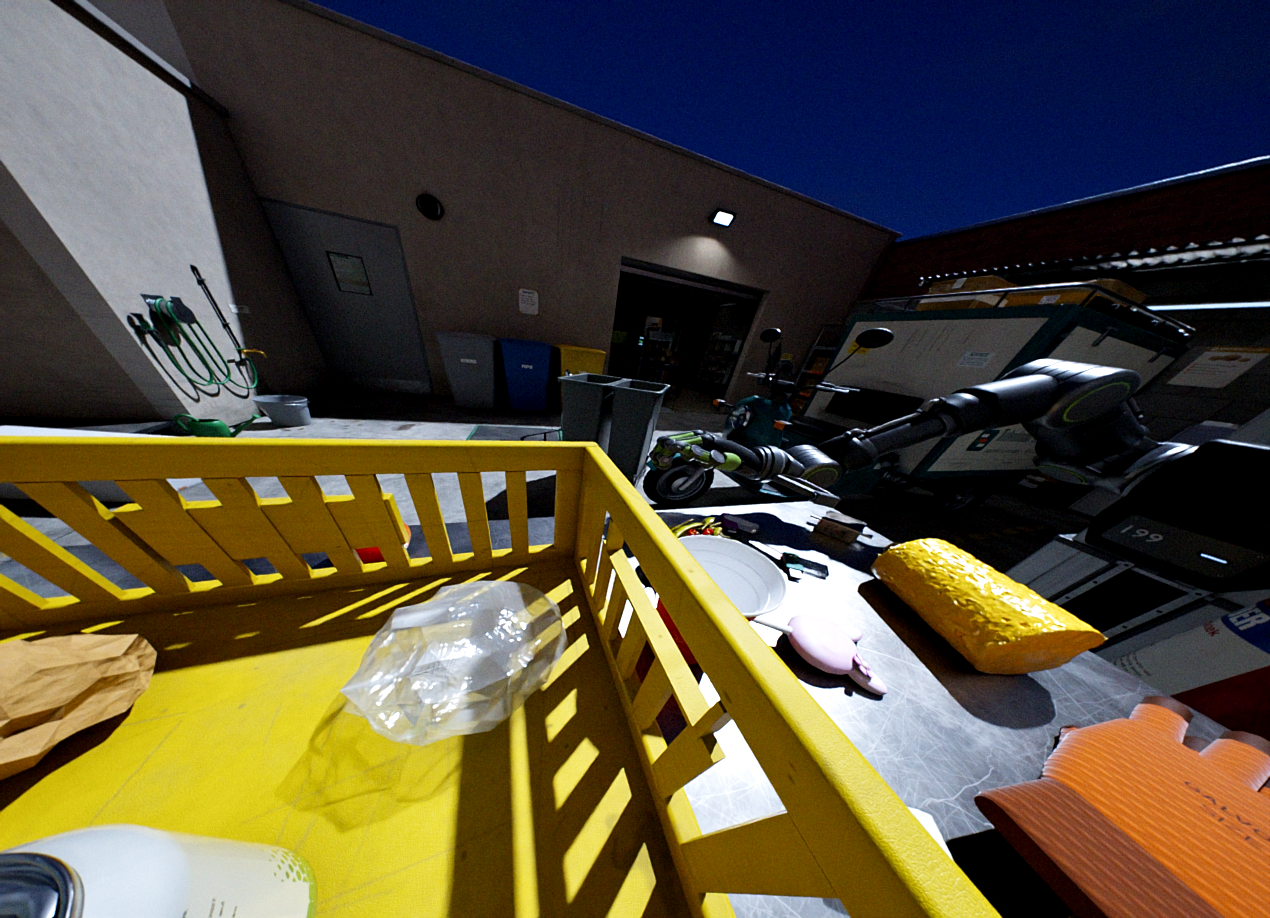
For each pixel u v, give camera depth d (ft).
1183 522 1.302
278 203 8.924
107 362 5.832
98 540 0.560
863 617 0.975
